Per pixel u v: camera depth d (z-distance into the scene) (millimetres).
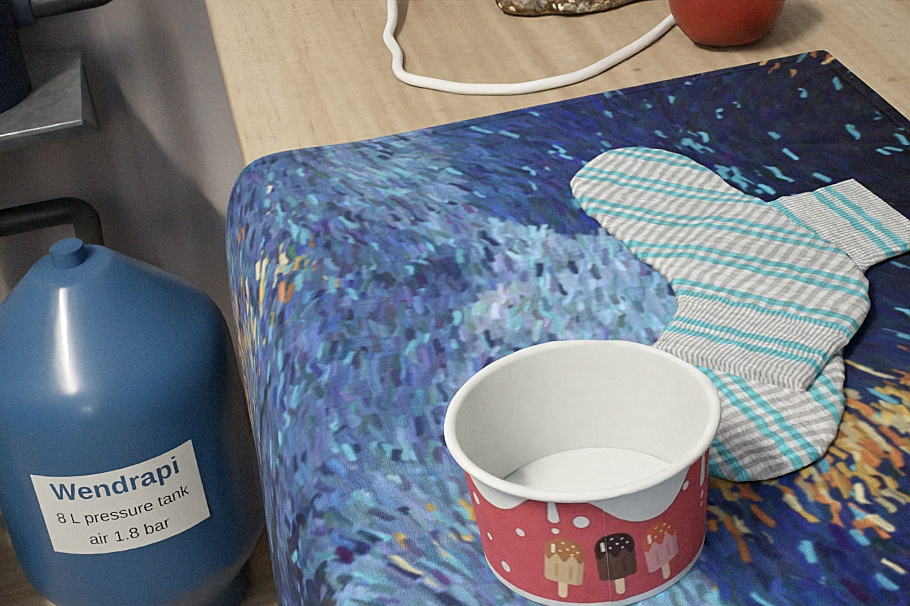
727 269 679
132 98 1417
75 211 1368
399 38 973
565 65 908
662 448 570
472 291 707
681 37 922
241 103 918
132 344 1148
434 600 534
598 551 509
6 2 1260
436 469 596
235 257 810
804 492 563
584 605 524
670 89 861
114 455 1147
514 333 674
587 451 581
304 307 705
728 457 577
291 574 612
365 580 549
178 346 1164
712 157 787
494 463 568
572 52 923
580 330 670
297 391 658
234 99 925
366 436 616
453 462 600
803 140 791
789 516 554
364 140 852
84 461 1146
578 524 503
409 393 640
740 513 558
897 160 762
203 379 1173
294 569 604
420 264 732
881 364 623
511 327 678
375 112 885
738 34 878
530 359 564
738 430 591
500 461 571
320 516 589
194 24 1403
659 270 693
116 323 1150
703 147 797
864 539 539
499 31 963
